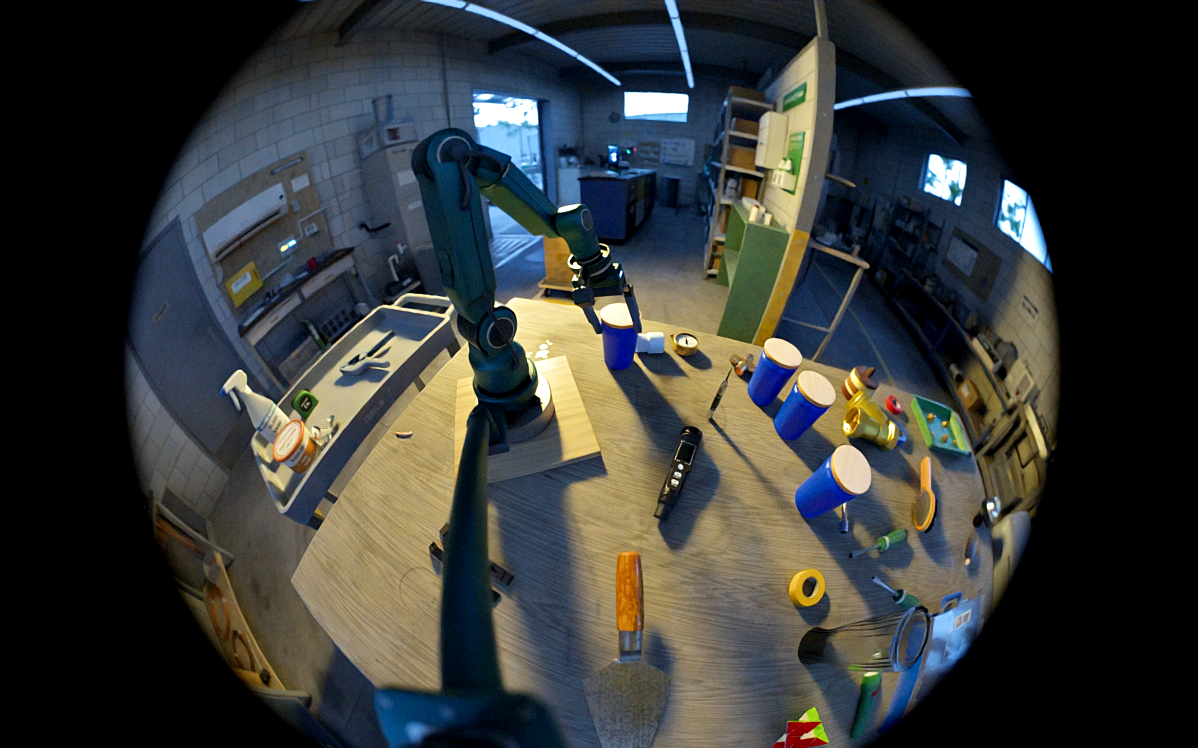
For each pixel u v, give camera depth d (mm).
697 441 438
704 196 5467
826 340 1592
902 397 499
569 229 347
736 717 129
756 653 204
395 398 588
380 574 285
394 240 2151
